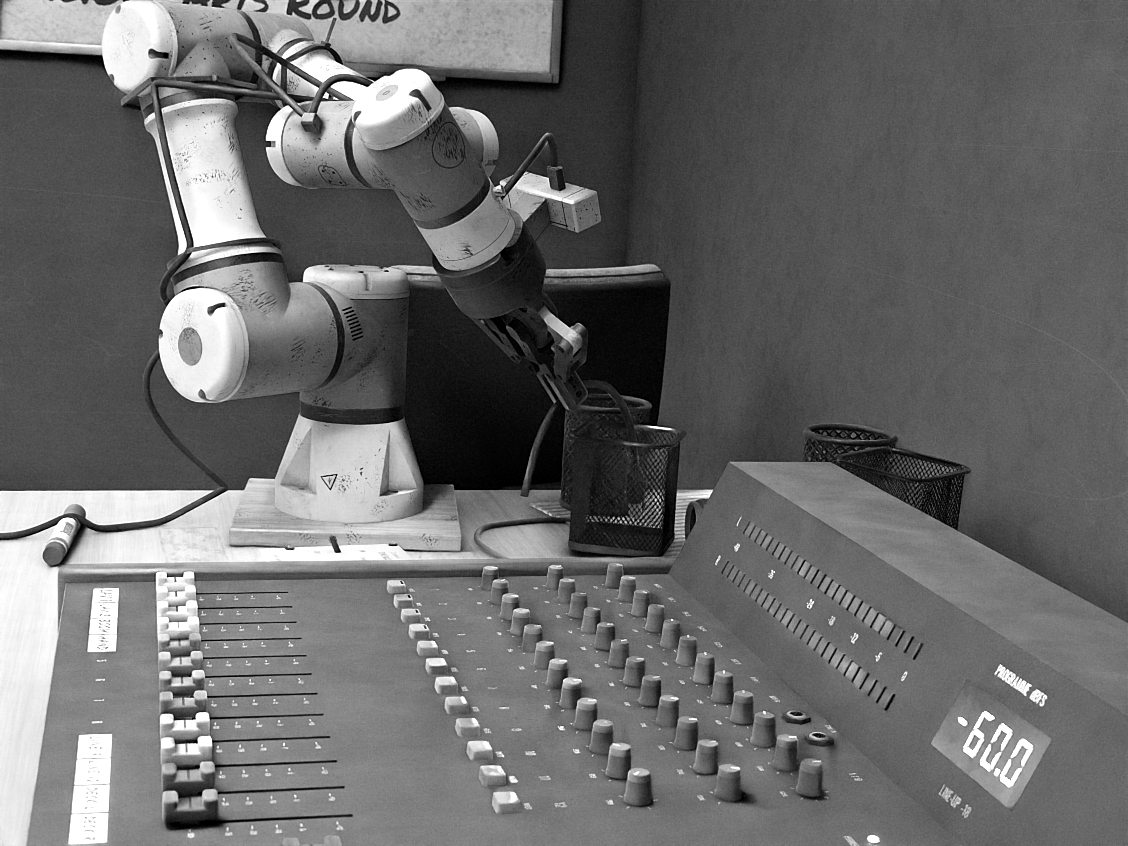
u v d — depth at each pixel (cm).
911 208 161.5
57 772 73.5
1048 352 137.0
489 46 244.4
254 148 240.3
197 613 97.1
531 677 89.3
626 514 153.1
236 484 249.1
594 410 150.9
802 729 83.8
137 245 239.0
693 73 225.8
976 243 148.9
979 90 148.6
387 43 240.8
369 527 139.1
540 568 108.8
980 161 148.3
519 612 96.1
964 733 74.5
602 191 253.9
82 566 102.4
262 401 247.6
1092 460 130.5
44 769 73.8
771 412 197.0
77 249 237.1
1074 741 67.8
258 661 89.4
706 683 89.5
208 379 129.4
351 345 137.5
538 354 128.7
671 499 141.0
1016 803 69.3
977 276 148.7
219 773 74.4
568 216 124.2
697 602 104.8
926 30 158.7
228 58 135.5
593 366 179.4
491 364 172.7
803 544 96.1
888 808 74.6
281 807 71.2
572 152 251.6
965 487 150.6
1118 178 127.3
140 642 91.4
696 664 89.8
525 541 143.6
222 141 133.3
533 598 103.8
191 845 67.1
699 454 222.2
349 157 118.8
